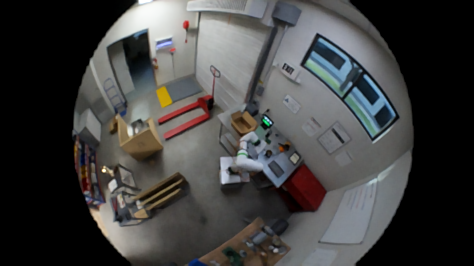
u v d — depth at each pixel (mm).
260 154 1825
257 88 2078
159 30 1805
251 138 1559
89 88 1007
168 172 2128
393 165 592
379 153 821
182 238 1499
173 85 3416
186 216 1775
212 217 1895
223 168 1782
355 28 468
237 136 1903
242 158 1253
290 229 1622
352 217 758
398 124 498
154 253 1067
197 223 1758
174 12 1612
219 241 1650
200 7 1283
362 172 1102
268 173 1686
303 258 766
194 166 2351
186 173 2229
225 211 2016
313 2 590
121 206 905
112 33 745
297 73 1339
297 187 1681
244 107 2282
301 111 1628
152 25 1528
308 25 871
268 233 1069
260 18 1073
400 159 491
